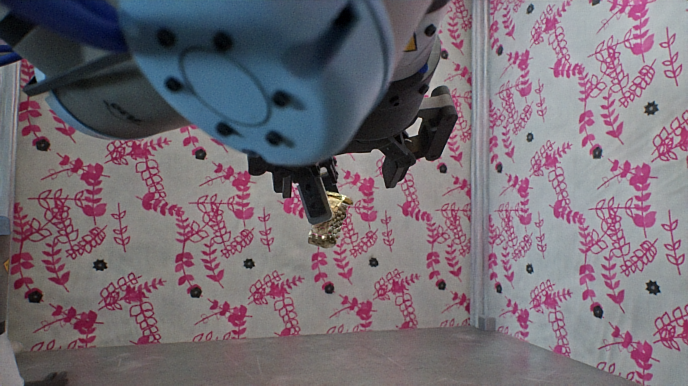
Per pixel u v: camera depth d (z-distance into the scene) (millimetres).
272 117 108
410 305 1033
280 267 946
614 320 745
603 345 764
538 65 931
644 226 701
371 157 1017
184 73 109
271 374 709
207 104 116
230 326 912
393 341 917
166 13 94
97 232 845
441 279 1059
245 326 921
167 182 886
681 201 650
